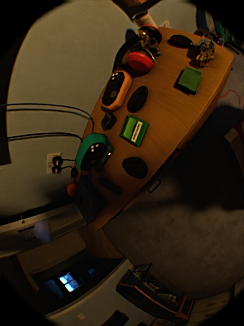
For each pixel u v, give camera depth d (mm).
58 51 141
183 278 696
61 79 236
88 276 2292
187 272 674
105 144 341
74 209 662
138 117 294
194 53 138
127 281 940
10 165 245
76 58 208
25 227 317
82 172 528
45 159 426
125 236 1193
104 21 121
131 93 295
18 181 327
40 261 1073
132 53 177
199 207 648
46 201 638
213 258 503
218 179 543
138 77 269
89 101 404
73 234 2224
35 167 395
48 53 122
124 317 350
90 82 331
